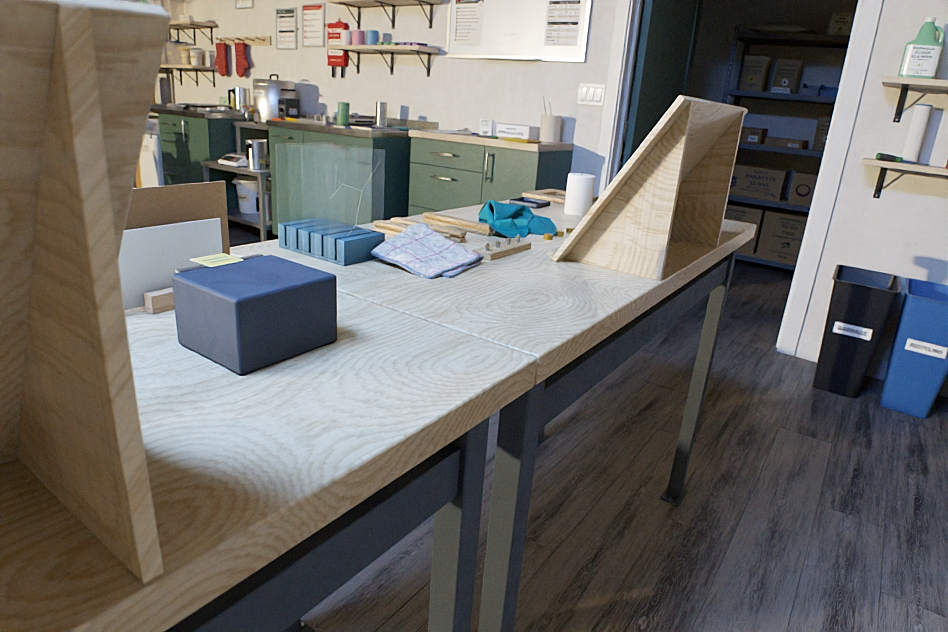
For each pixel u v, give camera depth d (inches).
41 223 10.66
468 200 137.35
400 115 163.23
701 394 66.68
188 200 28.11
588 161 135.22
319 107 180.52
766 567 61.41
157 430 17.61
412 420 19.34
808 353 117.36
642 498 71.54
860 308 97.12
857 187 106.25
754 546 64.45
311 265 35.38
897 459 83.62
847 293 97.60
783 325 119.43
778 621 54.57
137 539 11.74
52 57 8.93
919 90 97.40
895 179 102.53
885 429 92.08
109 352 10.39
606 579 58.58
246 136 186.84
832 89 174.12
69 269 10.36
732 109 42.76
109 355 10.40
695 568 60.74
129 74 10.04
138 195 26.09
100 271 9.92
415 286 32.93
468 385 22.01
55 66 8.90
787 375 109.82
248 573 14.28
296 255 37.25
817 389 104.79
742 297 156.77
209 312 21.46
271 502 14.97
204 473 15.85
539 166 125.71
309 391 20.67
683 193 49.68
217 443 17.24
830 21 169.02
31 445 14.55
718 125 43.46
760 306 150.51
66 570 12.24
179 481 15.44
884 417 96.02
